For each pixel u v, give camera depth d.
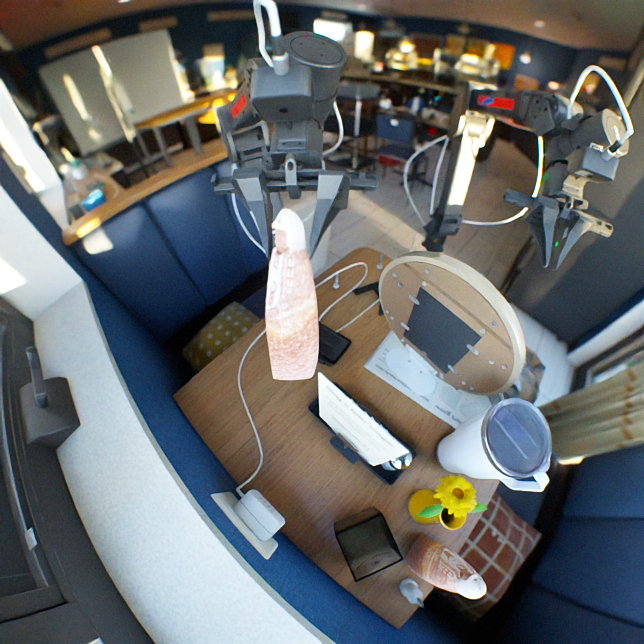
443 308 0.331
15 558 0.105
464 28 2.045
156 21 1.906
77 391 0.286
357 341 0.552
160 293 0.704
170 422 0.370
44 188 0.815
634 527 0.276
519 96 0.253
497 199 2.451
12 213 0.240
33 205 0.328
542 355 1.357
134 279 0.607
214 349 0.777
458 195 0.540
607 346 1.072
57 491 0.194
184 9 2.007
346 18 3.724
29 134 0.603
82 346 0.328
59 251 0.367
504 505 0.549
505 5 1.659
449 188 0.532
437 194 2.396
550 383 1.253
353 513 0.373
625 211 0.696
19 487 0.150
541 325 1.482
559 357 1.346
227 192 0.228
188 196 0.593
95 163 1.211
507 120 0.354
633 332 0.898
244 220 0.799
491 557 0.450
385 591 0.301
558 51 2.420
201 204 0.637
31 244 0.295
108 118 1.535
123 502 0.216
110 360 0.317
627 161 0.572
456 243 1.923
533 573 0.469
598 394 0.724
